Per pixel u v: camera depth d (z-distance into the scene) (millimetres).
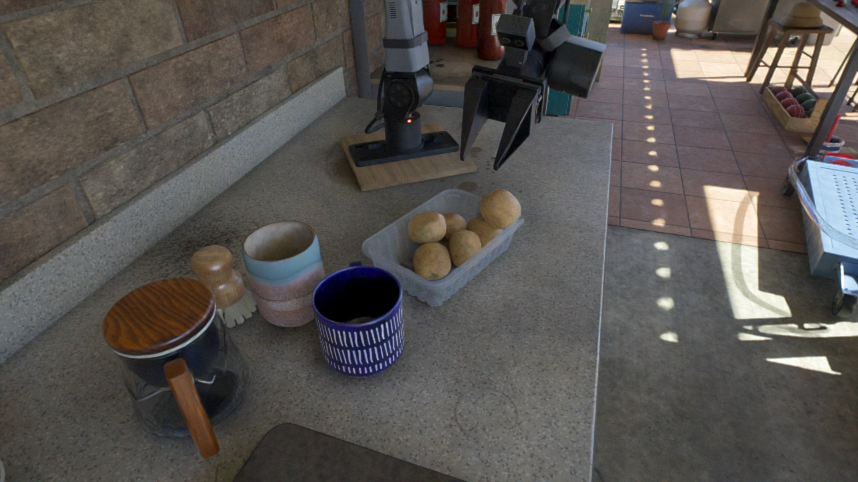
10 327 532
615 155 2891
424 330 557
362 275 526
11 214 534
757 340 1723
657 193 2535
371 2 1261
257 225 736
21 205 544
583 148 923
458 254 607
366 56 1210
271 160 909
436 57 1419
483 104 679
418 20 761
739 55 4431
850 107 3404
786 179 2500
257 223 740
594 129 991
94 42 588
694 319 1811
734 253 2121
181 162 746
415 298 600
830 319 1797
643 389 1568
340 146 952
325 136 991
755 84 3813
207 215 761
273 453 421
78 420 472
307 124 1033
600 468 1362
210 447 407
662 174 2695
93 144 608
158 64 679
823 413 1486
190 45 732
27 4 513
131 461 437
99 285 627
